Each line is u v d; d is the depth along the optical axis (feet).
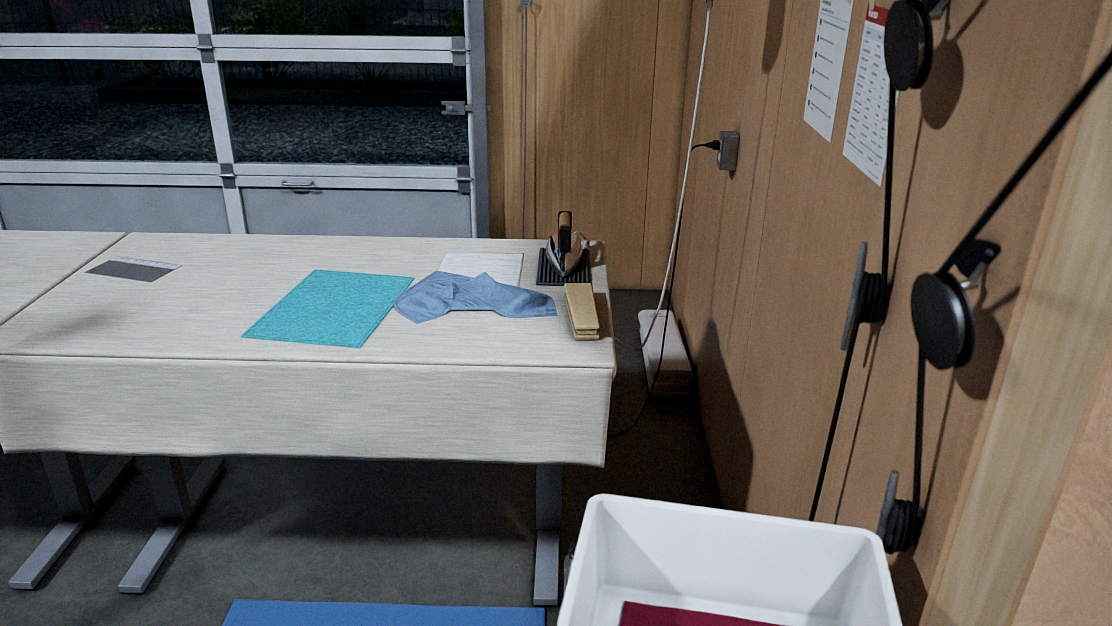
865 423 4.650
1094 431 6.763
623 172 12.958
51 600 7.422
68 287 7.029
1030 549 3.657
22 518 8.428
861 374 4.731
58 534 8.035
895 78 3.677
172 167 12.866
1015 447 3.406
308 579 7.723
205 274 7.318
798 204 6.107
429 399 6.089
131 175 12.940
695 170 11.155
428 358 5.984
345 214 13.234
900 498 4.140
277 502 8.733
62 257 7.643
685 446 9.764
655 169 12.924
